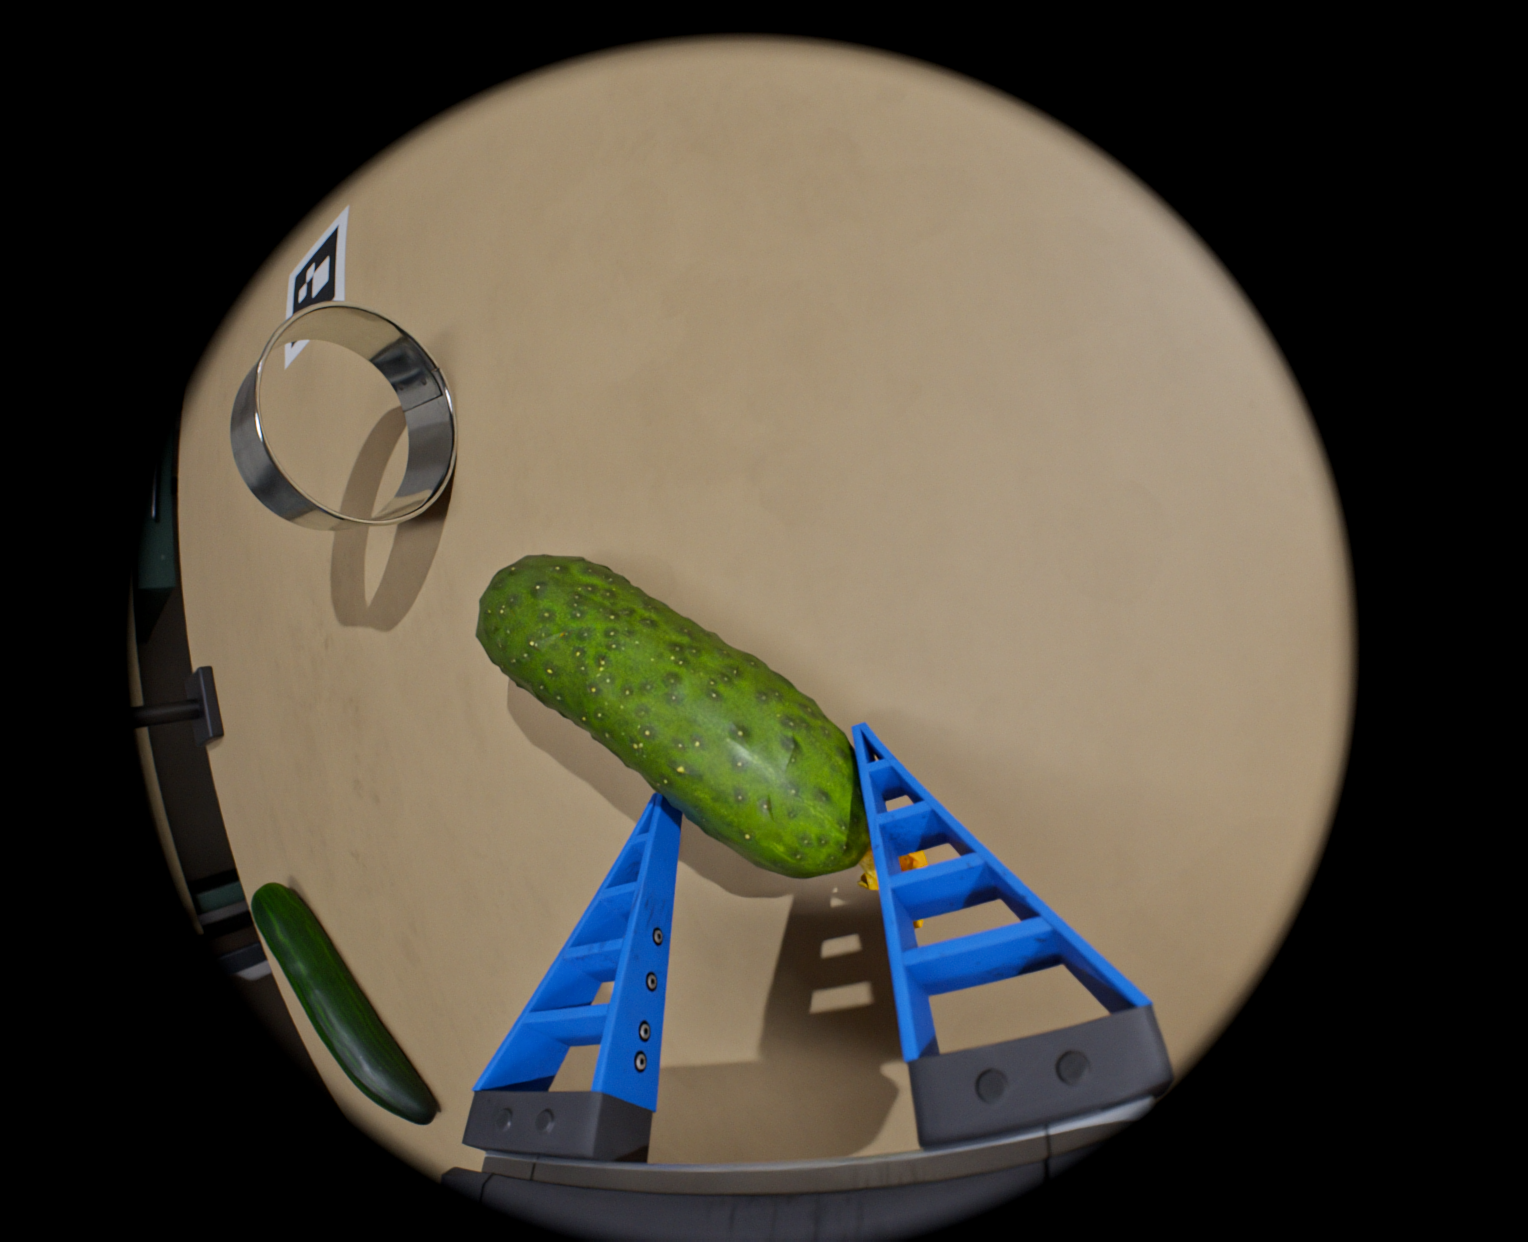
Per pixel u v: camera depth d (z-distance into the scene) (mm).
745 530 169
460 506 226
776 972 177
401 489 235
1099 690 130
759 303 160
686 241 169
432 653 241
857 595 155
